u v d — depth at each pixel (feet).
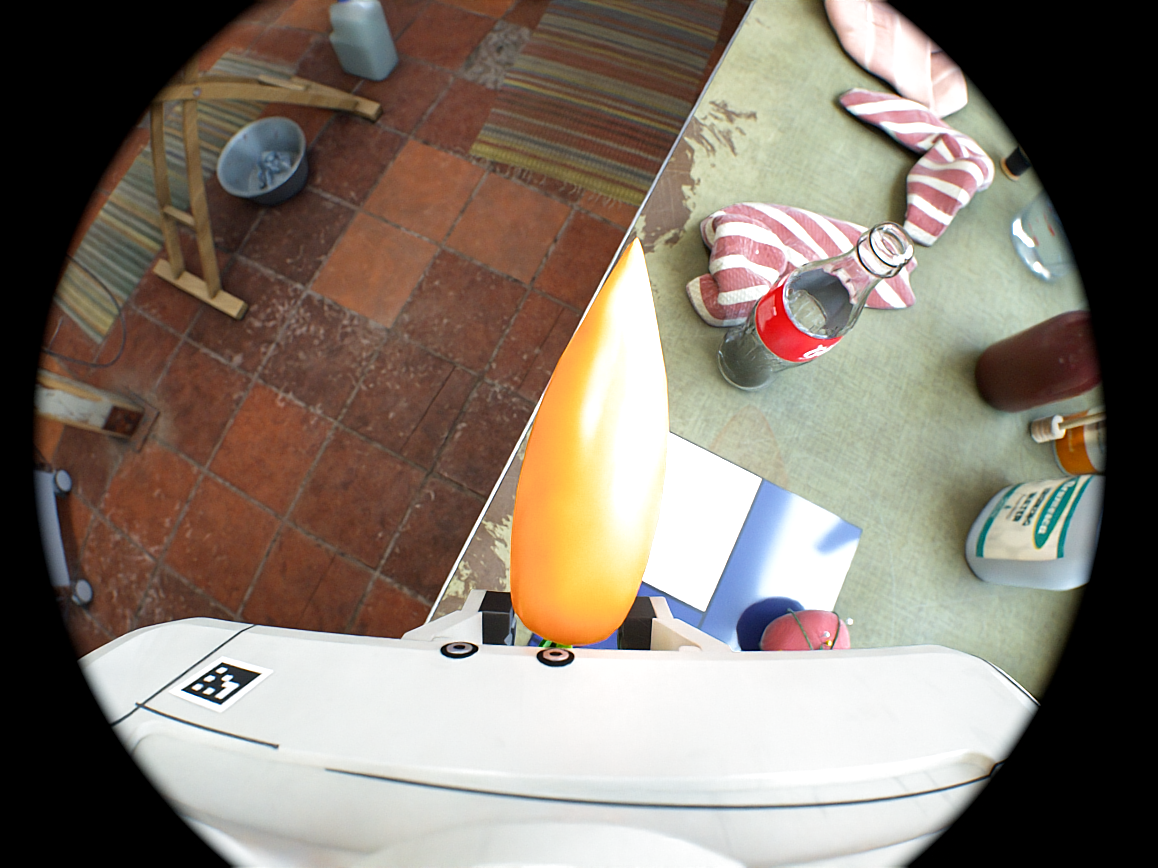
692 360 1.191
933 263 1.259
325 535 3.961
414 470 4.067
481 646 0.332
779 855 0.177
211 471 4.017
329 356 4.203
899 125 1.268
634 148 4.602
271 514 3.981
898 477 1.159
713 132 1.300
